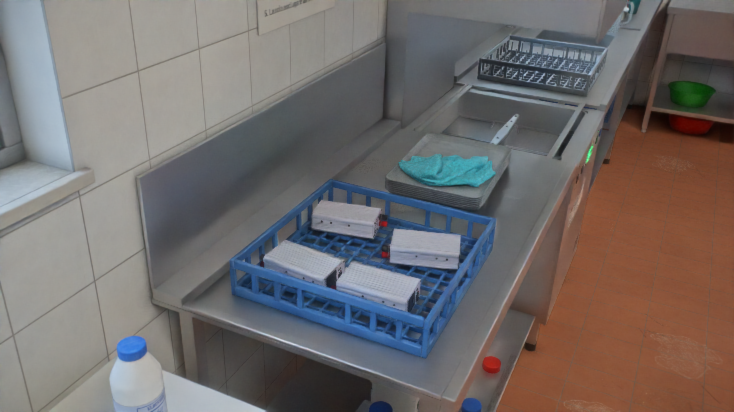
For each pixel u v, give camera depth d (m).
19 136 1.353
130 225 1.512
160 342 1.710
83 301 1.435
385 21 2.511
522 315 2.689
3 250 1.227
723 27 4.540
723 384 2.697
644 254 3.534
